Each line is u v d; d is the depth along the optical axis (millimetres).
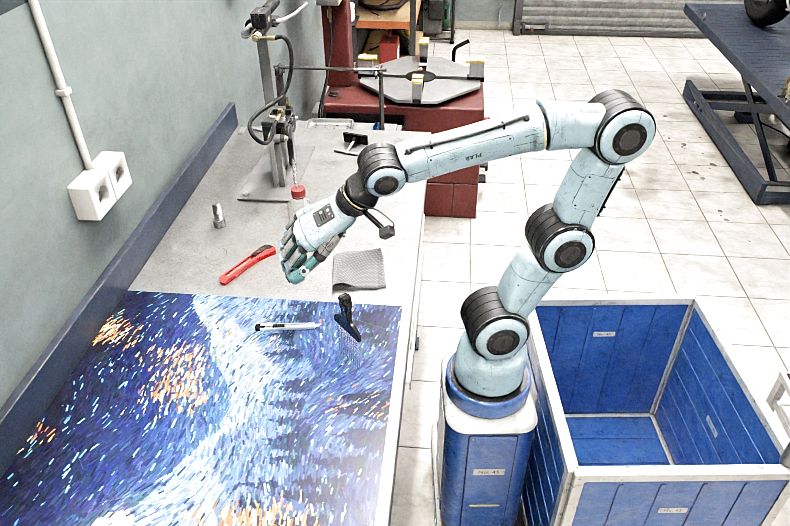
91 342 1266
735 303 2712
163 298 1374
